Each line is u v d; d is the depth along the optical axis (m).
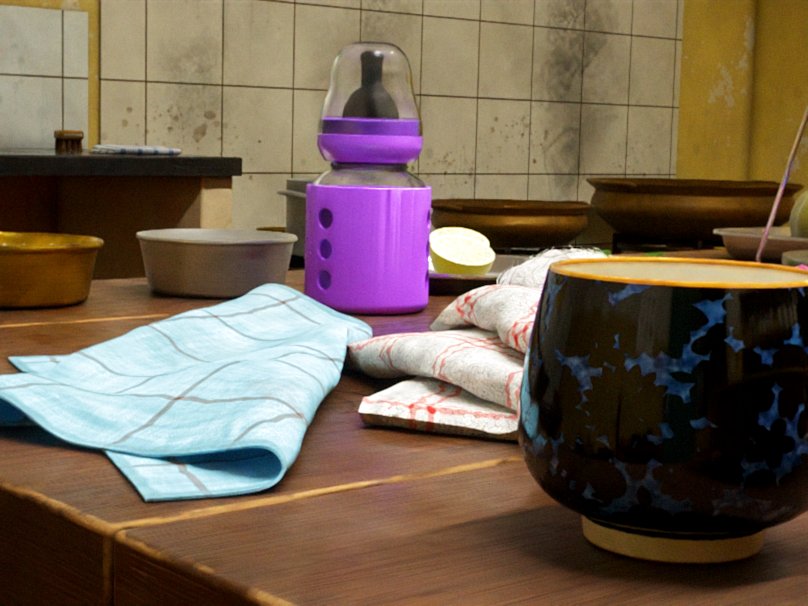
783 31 4.538
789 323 0.334
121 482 0.417
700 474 0.329
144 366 0.578
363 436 0.489
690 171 4.485
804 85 4.492
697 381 0.328
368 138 0.803
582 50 4.104
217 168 2.672
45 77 3.071
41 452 0.453
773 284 0.334
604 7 4.143
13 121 3.035
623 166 4.266
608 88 4.189
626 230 3.762
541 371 0.352
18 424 0.488
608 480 0.336
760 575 0.344
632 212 3.663
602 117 4.186
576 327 0.343
